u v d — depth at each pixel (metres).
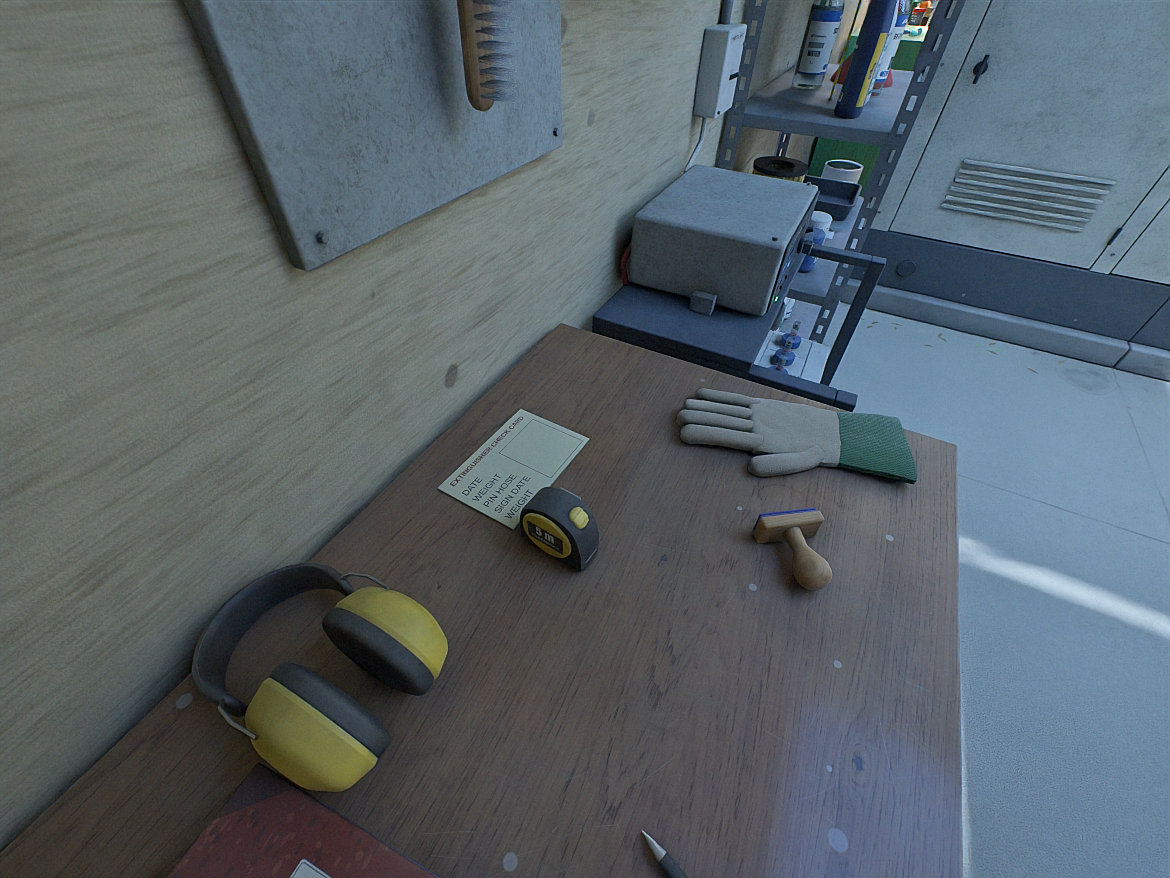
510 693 0.389
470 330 0.598
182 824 0.328
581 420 0.613
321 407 0.441
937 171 1.920
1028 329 2.058
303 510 0.463
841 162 3.003
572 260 0.771
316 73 0.324
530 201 0.617
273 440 0.410
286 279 0.372
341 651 0.384
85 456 0.299
